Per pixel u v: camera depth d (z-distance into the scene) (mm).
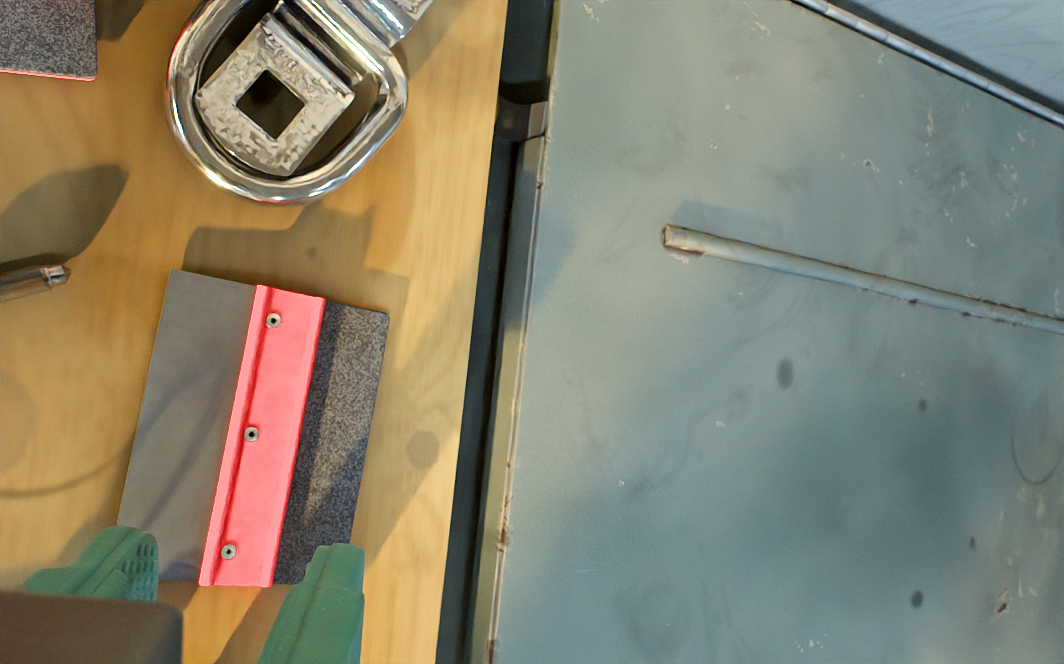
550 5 385
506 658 343
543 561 353
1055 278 566
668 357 390
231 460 286
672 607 389
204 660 289
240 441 288
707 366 402
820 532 442
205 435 285
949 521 501
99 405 273
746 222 417
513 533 346
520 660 347
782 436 428
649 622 382
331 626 168
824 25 449
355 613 174
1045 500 556
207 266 291
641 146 383
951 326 504
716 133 407
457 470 402
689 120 398
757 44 422
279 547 299
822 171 446
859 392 460
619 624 373
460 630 380
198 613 288
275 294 296
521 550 348
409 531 328
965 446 510
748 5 419
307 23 305
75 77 266
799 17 439
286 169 287
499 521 346
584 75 367
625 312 377
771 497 423
